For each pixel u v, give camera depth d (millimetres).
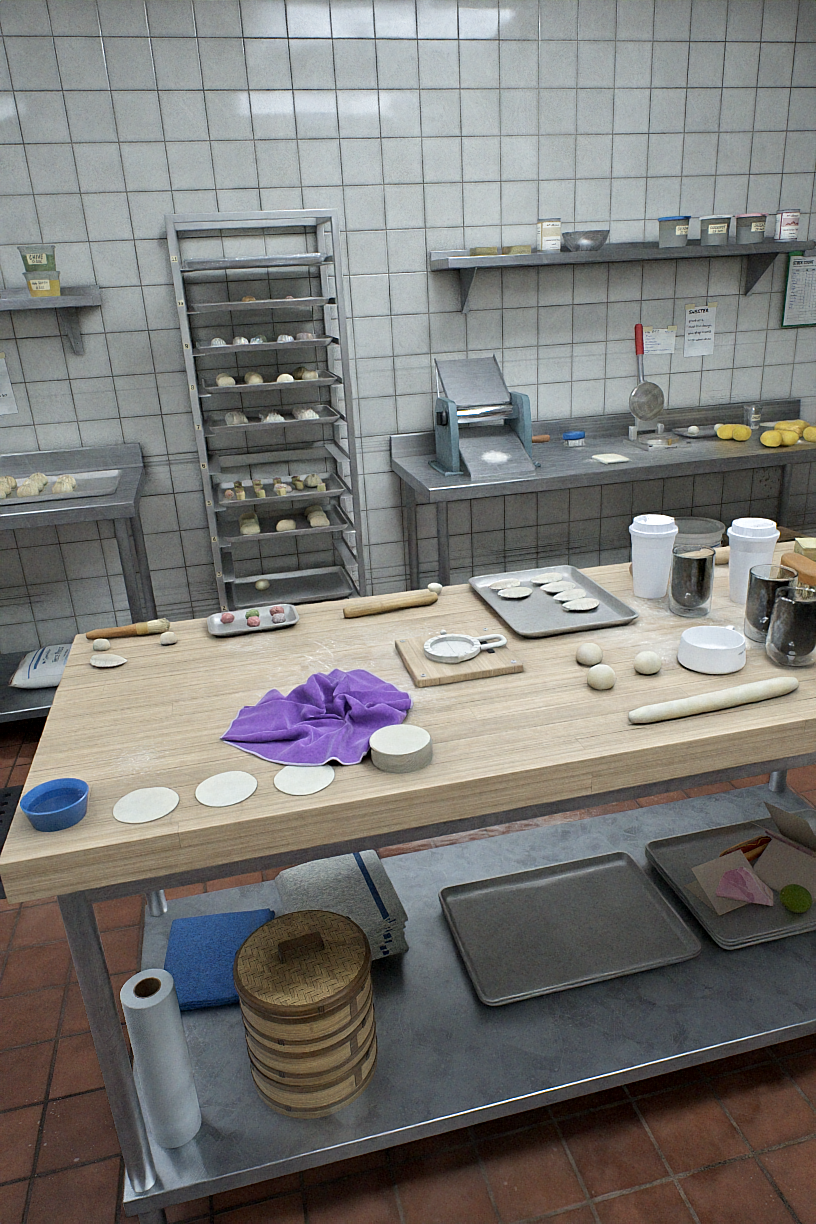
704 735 1220
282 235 3107
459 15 2998
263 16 2860
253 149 2990
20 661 3273
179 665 1541
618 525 3857
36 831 1080
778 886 1841
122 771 1207
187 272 3050
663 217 3240
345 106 3012
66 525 3279
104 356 3105
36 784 1185
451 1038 1549
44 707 2896
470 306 3358
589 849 2037
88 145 2868
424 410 3459
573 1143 1560
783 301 3670
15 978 2009
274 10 2862
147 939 1826
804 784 2594
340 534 3556
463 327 3380
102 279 3017
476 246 3285
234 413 3171
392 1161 1545
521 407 3114
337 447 3305
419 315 3323
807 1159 1511
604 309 3493
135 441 3233
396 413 3436
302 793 1128
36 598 3348
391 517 3584
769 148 3425
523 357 3481
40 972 2023
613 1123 1593
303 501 3470
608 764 1190
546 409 3583
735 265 3562
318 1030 1347
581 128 3227
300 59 2929
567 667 1453
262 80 2924
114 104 2846
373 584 3670
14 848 1049
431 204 3193
